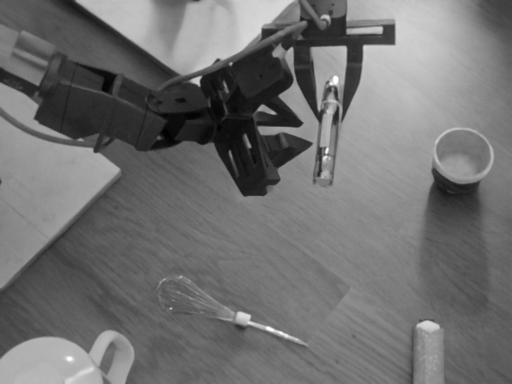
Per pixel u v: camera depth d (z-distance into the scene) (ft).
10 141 3.799
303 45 3.182
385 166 3.763
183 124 2.781
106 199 3.716
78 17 4.181
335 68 4.010
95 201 3.704
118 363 3.182
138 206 3.697
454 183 3.552
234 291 3.507
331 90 3.325
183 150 3.821
